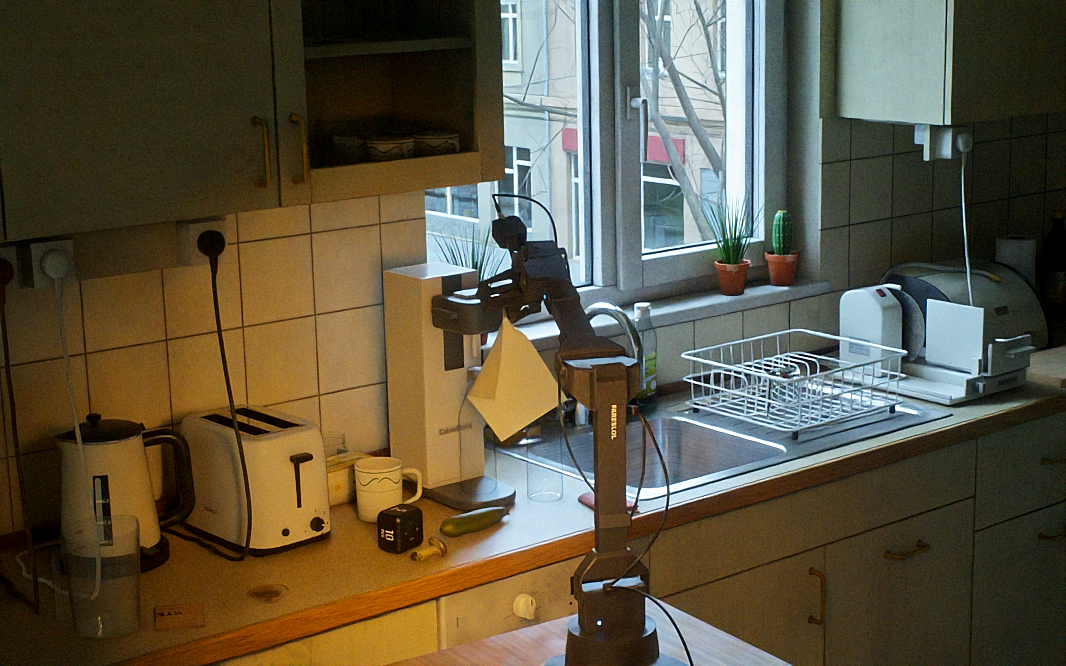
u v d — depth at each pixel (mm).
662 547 3065
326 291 3234
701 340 3856
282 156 2763
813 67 3984
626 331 3381
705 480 3173
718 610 3178
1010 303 4088
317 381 3252
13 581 2753
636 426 3581
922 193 4247
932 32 3768
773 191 4042
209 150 2683
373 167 2872
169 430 2821
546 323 3679
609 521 2392
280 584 2711
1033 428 3697
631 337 3374
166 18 2606
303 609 2608
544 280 2568
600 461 2376
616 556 2405
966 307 3702
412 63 3188
